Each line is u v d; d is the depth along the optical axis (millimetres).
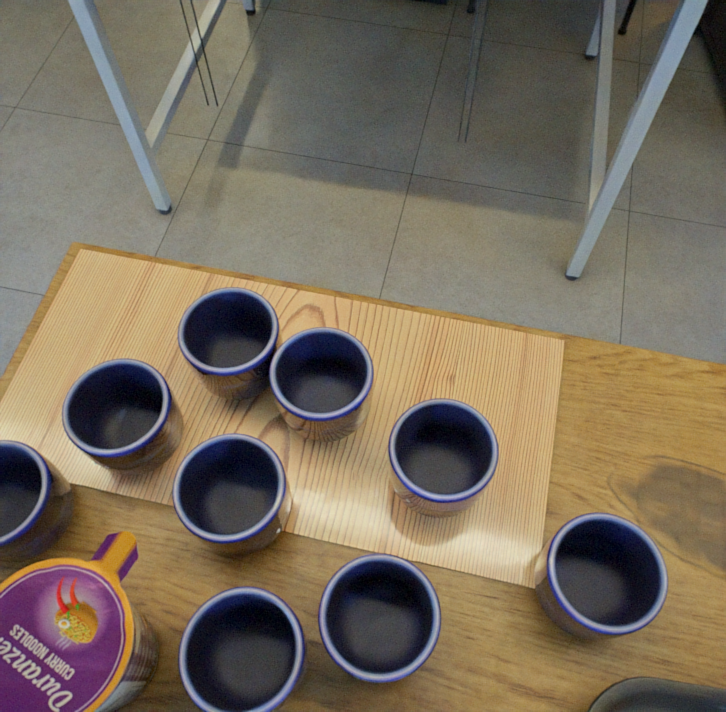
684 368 600
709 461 561
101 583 417
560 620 469
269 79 2124
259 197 1911
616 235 1846
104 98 2090
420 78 2123
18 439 571
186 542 534
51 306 630
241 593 452
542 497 546
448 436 554
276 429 574
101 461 505
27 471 542
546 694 484
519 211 1884
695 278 1782
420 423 533
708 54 2167
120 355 606
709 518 539
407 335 614
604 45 1869
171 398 517
